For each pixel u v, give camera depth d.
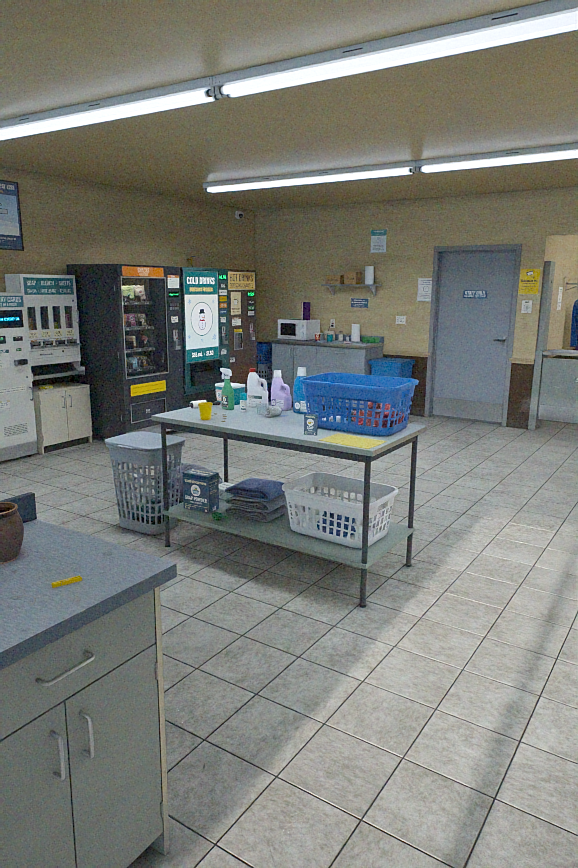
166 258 7.816
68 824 1.567
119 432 6.610
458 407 8.086
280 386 4.073
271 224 9.020
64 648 1.483
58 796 1.528
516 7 2.488
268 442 3.500
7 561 1.714
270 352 9.074
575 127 4.336
